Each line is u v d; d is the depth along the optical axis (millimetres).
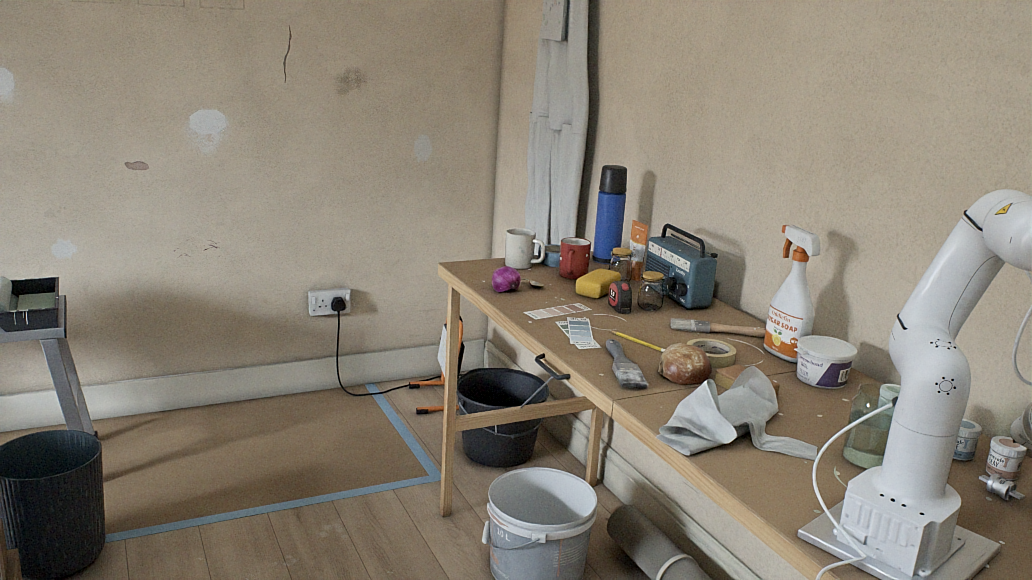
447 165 3289
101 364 2976
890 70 1701
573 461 2926
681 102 2301
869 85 1749
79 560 2192
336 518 2532
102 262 2877
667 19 2325
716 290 2236
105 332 2949
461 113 3249
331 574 2289
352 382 3377
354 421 3104
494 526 2255
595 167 2717
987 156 1533
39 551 2131
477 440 2834
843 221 1839
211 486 2652
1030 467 1448
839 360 1680
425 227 3328
